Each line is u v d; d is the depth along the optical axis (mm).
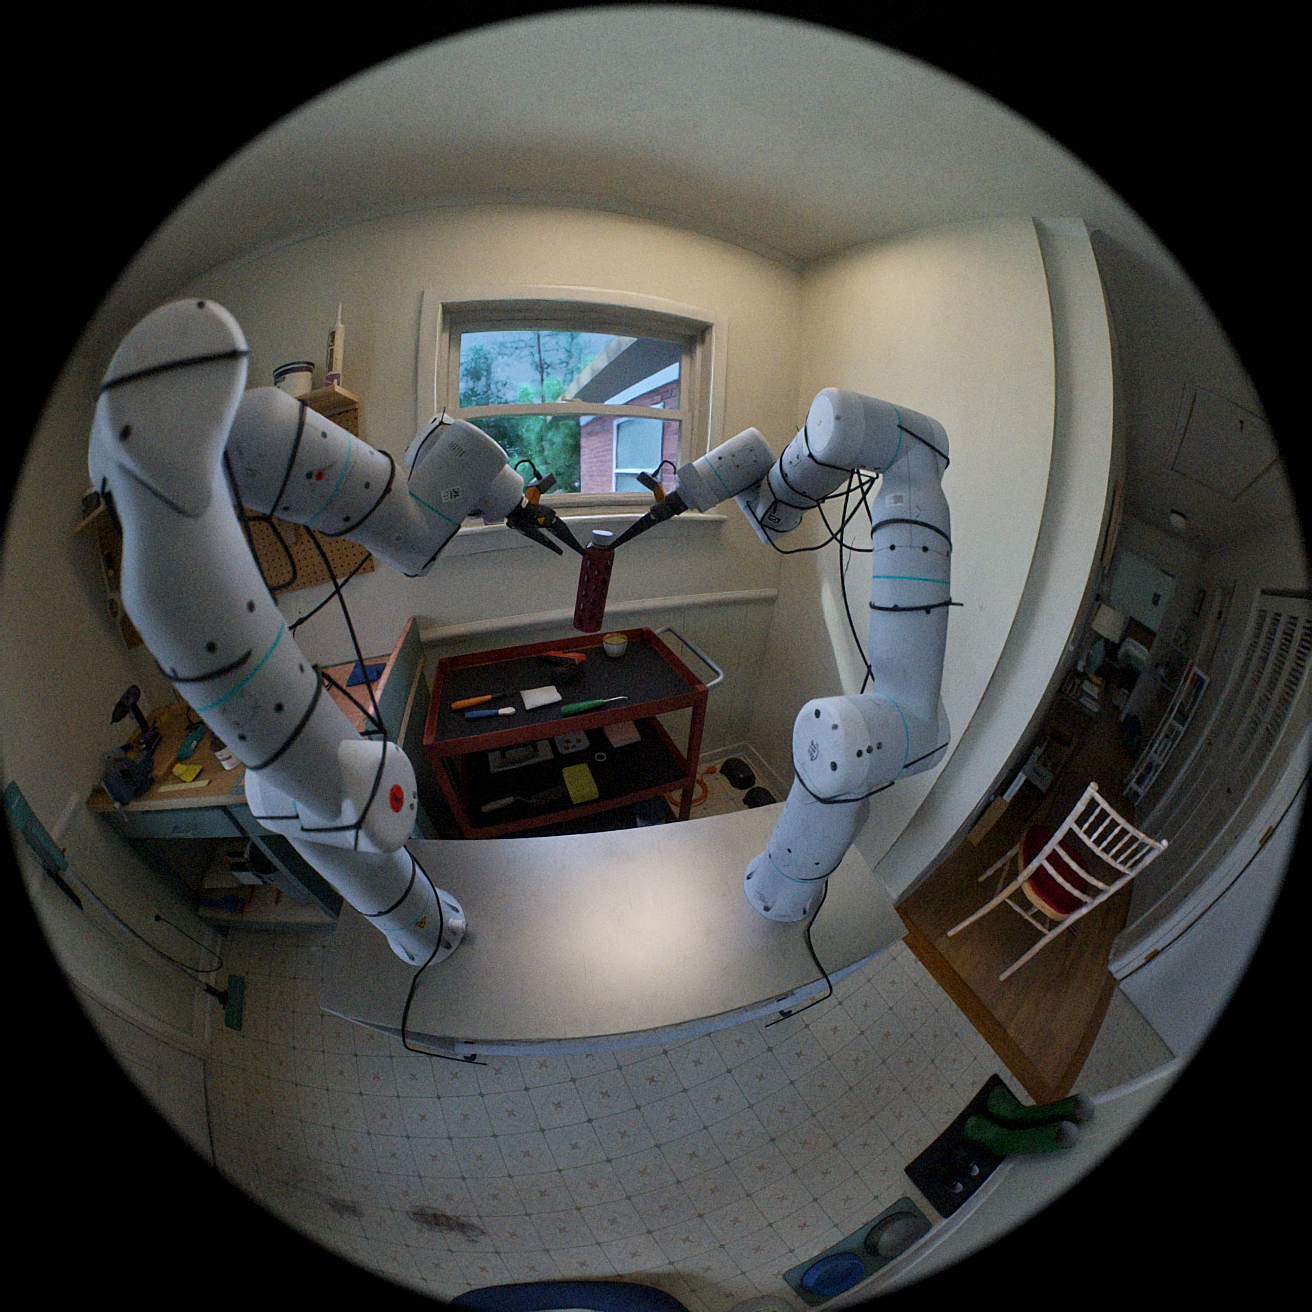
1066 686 1222
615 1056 739
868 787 379
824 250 680
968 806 858
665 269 751
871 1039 700
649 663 1195
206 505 90
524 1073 646
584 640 1266
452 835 1442
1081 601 504
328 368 503
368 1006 314
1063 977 552
